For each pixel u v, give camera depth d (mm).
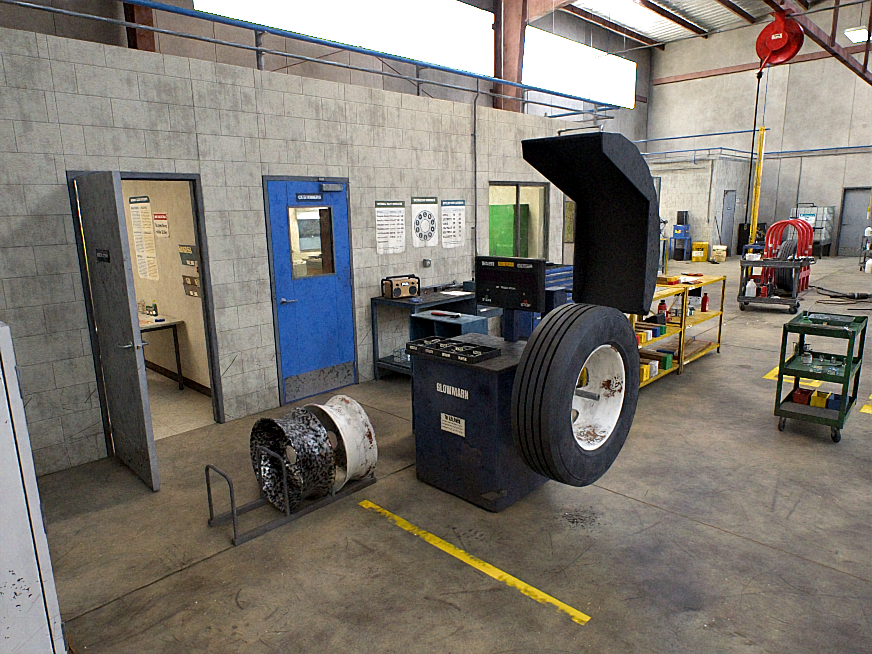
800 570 2919
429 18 13224
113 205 3500
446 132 6604
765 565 2965
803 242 11212
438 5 13369
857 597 2714
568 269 7838
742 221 19366
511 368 3332
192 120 4564
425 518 3475
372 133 5851
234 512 3197
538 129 7858
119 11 8813
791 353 6993
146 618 2671
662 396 5553
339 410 3749
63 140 3965
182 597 2811
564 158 3232
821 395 4981
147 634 2570
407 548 3175
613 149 2753
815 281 12978
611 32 19060
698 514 3458
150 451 3800
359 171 5796
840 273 14204
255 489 3877
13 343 3911
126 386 3925
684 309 6071
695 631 2521
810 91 18040
